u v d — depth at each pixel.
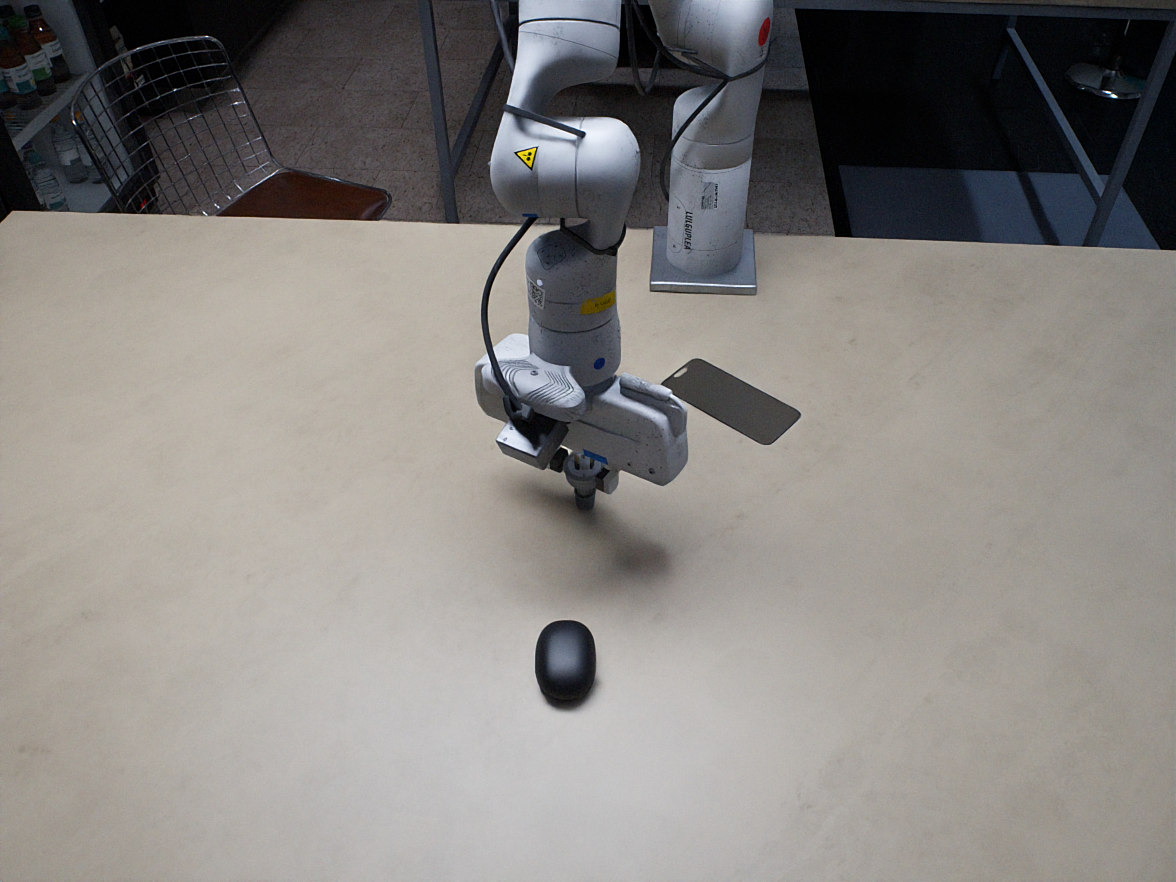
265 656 0.802
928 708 0.758
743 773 0.722
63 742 0.747
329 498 0.930
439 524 0.904
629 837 0.688
